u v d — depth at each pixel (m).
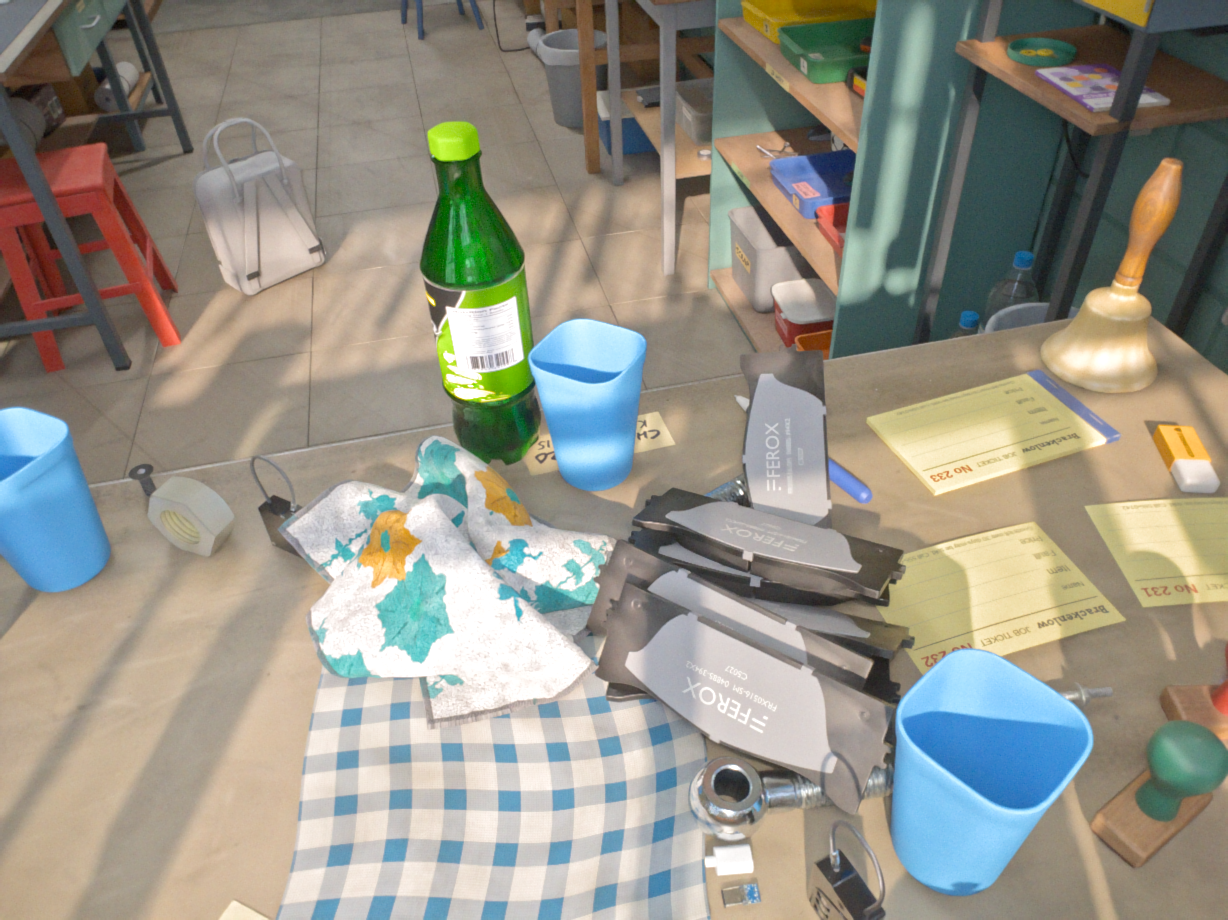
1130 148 1.483
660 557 0.525
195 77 4.126
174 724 0.494
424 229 2.928
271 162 2.526
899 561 0.505
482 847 0.435
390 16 4.745
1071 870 0.418
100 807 0.459
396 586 0.511
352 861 0.432
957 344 0.736
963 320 1.663
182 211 3.089
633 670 0.469
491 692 0.496
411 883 0.423
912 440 0.641
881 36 1.432
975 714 0.409
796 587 0.507
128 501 0.629
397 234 2.908
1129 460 0.625
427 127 3.578
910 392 0.691
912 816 0.387
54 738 0.490
